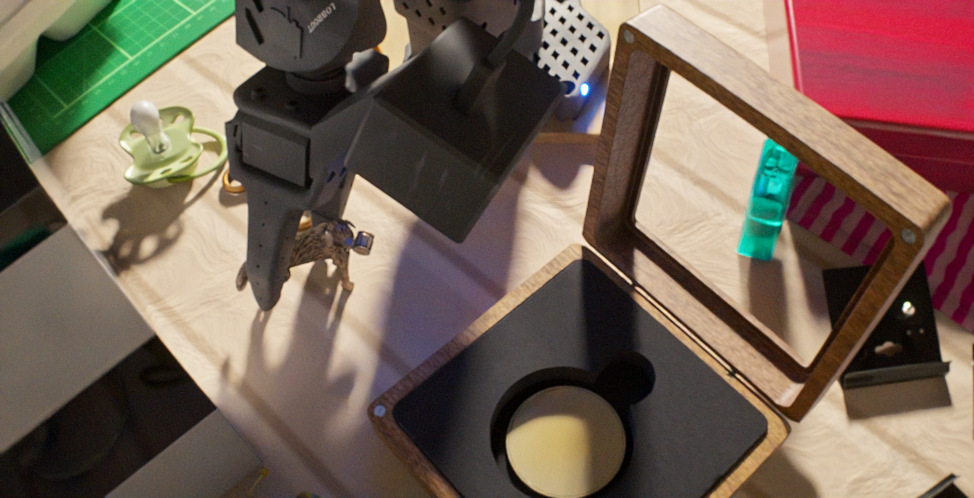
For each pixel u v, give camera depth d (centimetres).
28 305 20.3
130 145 42.6
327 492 33.4
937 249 37.3
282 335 37.7
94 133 45.9
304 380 36.3
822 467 32.3
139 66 48.3
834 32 39.4
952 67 37.6
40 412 22.9
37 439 23.5
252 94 30.6
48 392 22.7
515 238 39.6
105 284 21.9
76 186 43.7
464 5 32.7
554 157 42.1
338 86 31.7
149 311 34.0
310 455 34.4
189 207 42.2
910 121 35.9
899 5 40.3
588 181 41.1
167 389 26.7
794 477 32.2
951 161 37.0
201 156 44.1
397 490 33.3
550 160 42.0
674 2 48.0
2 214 18.1
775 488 32.0
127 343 23.9
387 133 24.8
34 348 21.3
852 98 36.9
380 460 34.1
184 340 37.9
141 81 47.9
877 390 33.9
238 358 37.2
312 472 34.0
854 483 31.8
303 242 36.1
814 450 32.7
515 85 27.4
